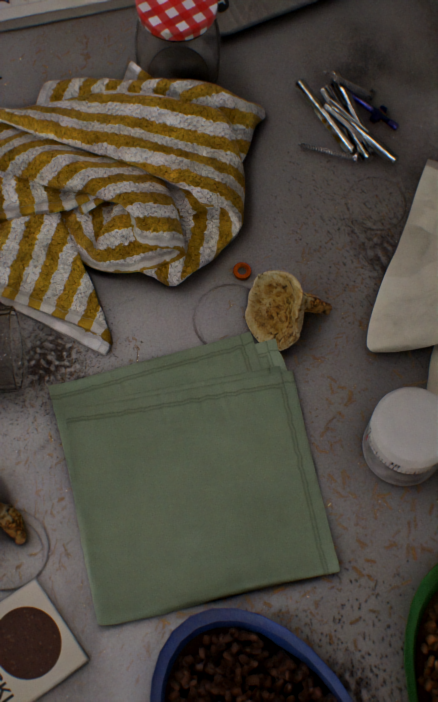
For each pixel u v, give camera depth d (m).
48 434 0.857
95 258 0.886
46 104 0.926
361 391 0.878
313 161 0.957
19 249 0.884
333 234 0.931
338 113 0.958
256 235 0.928
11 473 0.845
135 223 0.882
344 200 0.943
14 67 0.986
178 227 0.877
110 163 0.895
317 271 0.917
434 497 0.847
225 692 0.756
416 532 0.836
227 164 0.902
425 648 0.774
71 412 0.859
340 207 0.941
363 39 1.007
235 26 0.987
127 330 0.892
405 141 0.967
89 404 0.864
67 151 0.894
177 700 0.757
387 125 0.970
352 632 0.807
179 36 0.886
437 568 0.796
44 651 0.790
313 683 0.763
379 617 0.811
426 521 0.839
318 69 0.994
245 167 0.953
